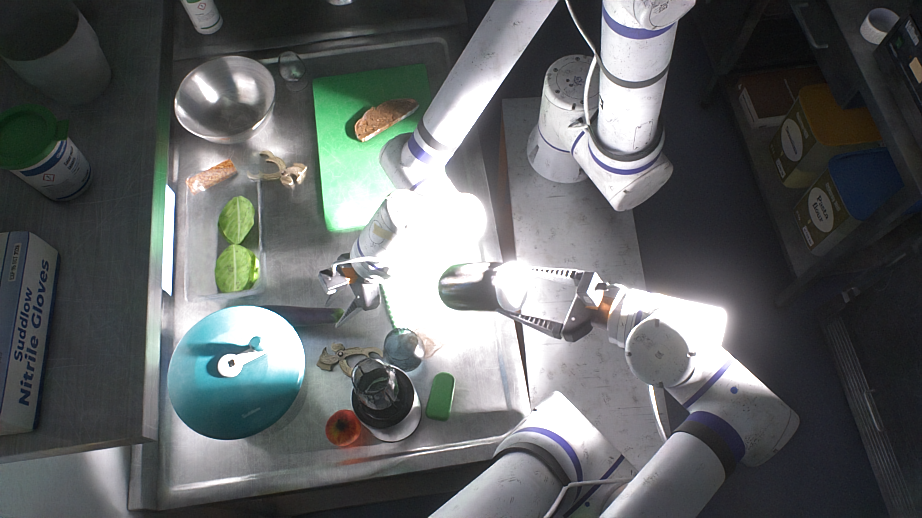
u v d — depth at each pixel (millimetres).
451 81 1148
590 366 1502
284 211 1565
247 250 1508
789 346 2337
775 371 2301
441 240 1210
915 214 2296
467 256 1513
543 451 1079
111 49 905
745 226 2529
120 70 890
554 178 1684
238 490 1306
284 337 1260
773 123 2428
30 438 693
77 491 1079
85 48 907
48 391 714
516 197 1680
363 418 1199
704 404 894
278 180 1600
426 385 1394
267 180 1595
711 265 2466
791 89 2431
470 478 1961
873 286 1918
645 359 913
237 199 1552
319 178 1601
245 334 1251
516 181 1698
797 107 2167
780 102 2408
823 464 2173
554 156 1632
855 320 2026
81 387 715
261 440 1352
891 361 1883
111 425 698
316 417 1370
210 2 1718
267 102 1664
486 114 2751
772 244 2498
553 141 1585
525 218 1655
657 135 1329
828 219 2091
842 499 2128
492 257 1502
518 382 1387
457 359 1416
